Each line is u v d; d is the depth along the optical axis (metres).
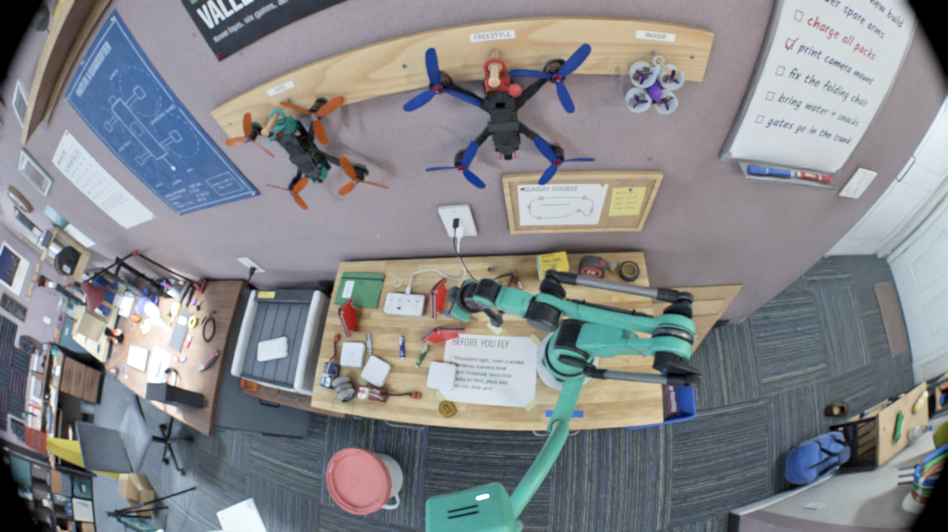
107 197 0.675
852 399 0.976
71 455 0.869
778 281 0.975
